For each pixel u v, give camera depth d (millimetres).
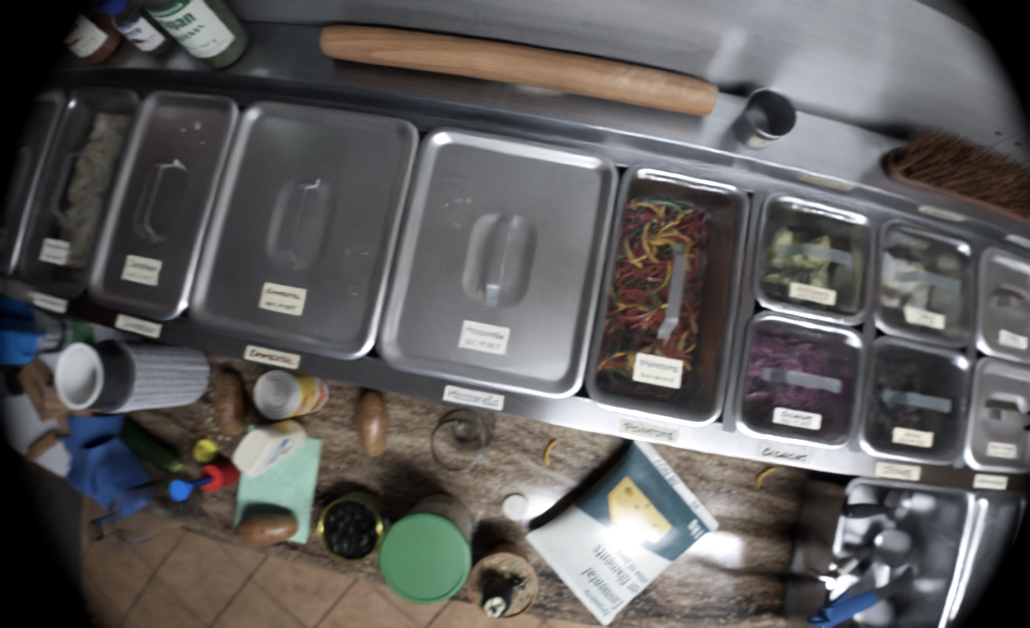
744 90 585
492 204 603
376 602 1590
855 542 773
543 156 608
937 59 432
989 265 595
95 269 586
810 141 580
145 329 597
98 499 776
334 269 594
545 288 592
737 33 488
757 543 775
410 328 586
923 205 577
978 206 567
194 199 604
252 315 587
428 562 645
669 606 764
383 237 597
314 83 587
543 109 582
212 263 594
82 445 717
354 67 589
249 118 611
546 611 763
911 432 570
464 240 598
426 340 584
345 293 590
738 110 583
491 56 544
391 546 647
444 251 596
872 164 577
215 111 617
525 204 603
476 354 583
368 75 587
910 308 588
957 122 519
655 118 582
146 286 591
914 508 748
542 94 584
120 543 1600
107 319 599
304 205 607
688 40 518
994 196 531
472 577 694
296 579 1597
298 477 782
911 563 721
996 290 594
